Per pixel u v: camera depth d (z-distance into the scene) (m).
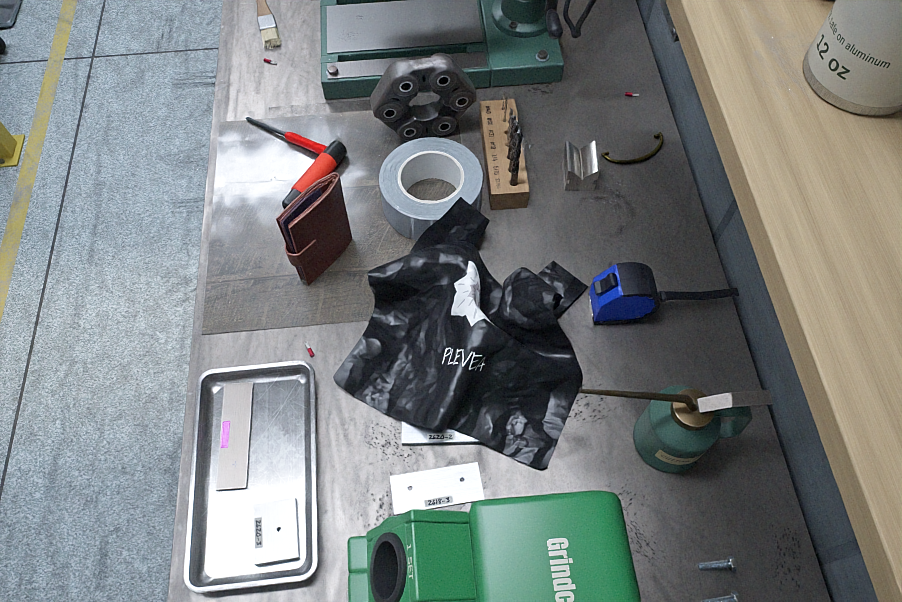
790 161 0.391
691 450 0.700
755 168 0.389
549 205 0.932
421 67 0.881
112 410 1.756
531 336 0.811
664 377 0.814
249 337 0.845
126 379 1.796
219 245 0.907
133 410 1.756
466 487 0.753
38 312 1.891
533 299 0.787
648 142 0.982
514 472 0.763
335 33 1.041
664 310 0.855
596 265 0.887
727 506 0.743
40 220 2.036
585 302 0.862
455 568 0.603
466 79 0.917
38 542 1.607
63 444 1.716
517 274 0.826
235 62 1.067
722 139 0.413
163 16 2.444
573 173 0.913
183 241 1.995
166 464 1.689
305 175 0.928
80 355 1.829
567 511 0.594
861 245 0.364
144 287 1.925
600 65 1.054
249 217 0.928
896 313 0.345
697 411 0.689
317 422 0.793
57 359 1.825
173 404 1.762
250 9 1.123
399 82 0.885
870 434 0.316
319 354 0.833
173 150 2.156
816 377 0.334
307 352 0.835
